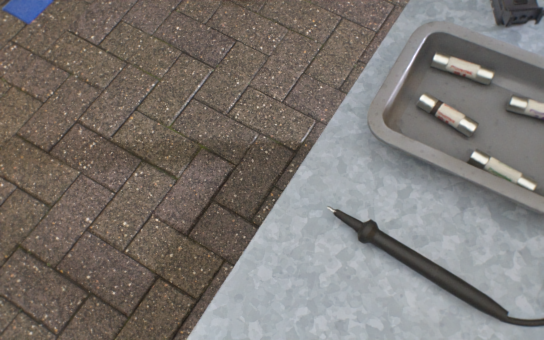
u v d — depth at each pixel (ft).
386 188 1.084
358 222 1.020
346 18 4.601
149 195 3.973
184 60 4.480
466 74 1.151
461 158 1.091
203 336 0.979
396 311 0.983
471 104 1.142
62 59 4.527
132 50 4.548
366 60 4.394
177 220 3.881
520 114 1.127
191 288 3.671
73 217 3.931
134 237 3.856
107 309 3.642
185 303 3.629
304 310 0.990
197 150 4.126
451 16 1.257
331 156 1.120
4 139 4.237
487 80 1.139
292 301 0.998
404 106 1.145
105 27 4.655
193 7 4.713
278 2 4.692
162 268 3.739
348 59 4.412
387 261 1.022
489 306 0.945
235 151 4.103
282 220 1.065
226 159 4.091
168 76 4.421
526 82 1.141
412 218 1.056
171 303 3.633
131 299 3.660
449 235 1.038
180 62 4.474
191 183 4.002
